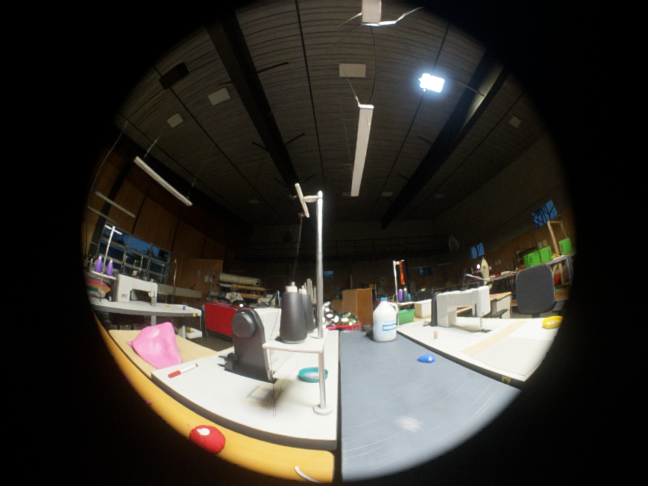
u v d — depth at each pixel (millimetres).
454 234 10683
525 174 3563
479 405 115
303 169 6958
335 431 159
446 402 179
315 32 1533
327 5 896
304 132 4745
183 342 530
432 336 690
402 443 106
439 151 4716
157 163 4094
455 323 768
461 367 304
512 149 3495
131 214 1816
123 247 2810
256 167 6427
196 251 7537
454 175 6674
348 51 2015
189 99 2378
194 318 3510
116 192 2296
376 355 637
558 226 2062
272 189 8411
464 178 6710
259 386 314
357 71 2498
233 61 1513
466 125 2852
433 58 1742
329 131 4806
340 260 12771
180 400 142
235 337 446
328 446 126
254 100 2618
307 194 9356
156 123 2492
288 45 1785
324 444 129
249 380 337
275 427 157
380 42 1684
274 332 596
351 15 1111
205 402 166
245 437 116
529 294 616
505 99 1761
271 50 1835
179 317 1149
